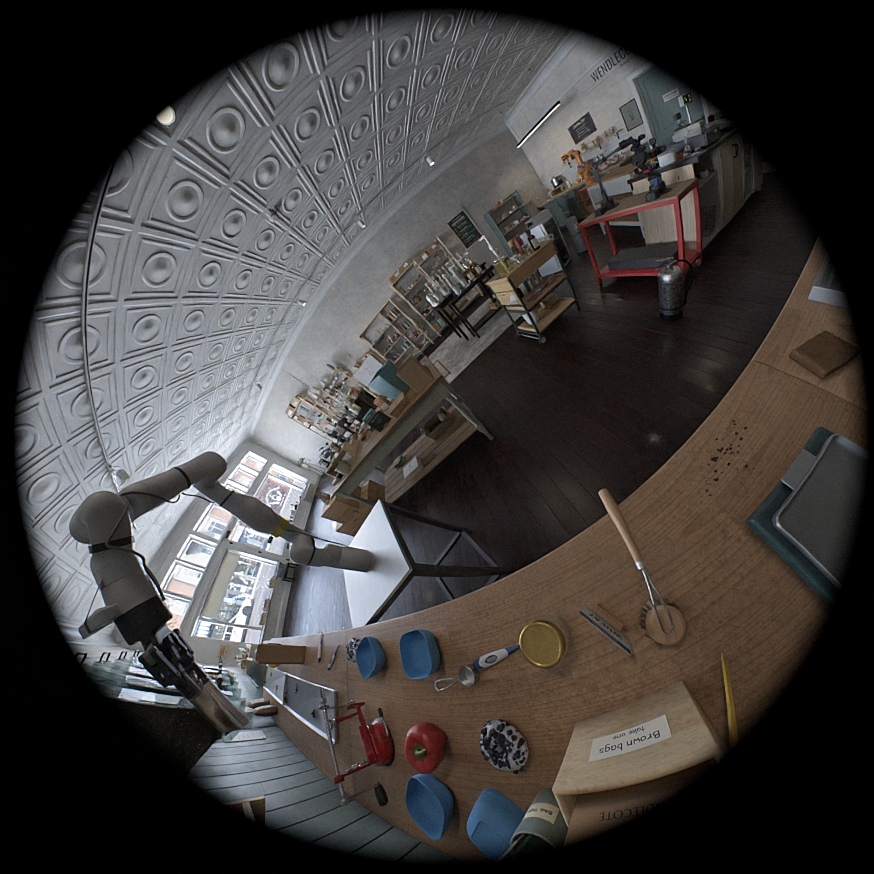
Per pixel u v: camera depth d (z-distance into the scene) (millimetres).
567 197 2581
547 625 185
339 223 2223
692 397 683
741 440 133
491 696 189
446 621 327
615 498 823
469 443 1919
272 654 472
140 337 680
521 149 2349
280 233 1440
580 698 126
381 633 406
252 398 4109
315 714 324
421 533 1717
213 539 2951
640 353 1028
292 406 5056
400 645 313
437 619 342
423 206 3107
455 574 690
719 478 145
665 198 507
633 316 1172
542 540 995
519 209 3378
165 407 1321
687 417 679
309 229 1800
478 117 1455
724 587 92
